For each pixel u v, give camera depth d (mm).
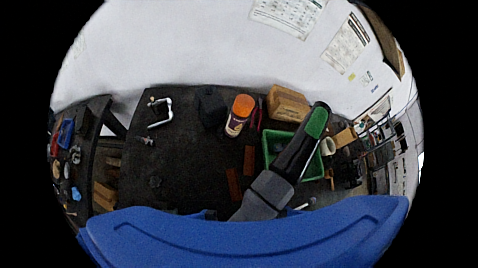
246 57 490
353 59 357
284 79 623
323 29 273
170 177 372
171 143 425
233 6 246
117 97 524
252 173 437
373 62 275
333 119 826
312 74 563
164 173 371
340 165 613
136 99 609
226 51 452
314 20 245
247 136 520
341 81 565
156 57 398
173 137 437
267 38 389
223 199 387
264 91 721
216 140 478
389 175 1275
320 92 707
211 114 423
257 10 260
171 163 394
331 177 498
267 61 511
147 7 142
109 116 481
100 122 365
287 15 262
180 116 483
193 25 305
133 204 280
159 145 408
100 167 825
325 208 57
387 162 1373
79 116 208
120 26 144
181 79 566
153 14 190
